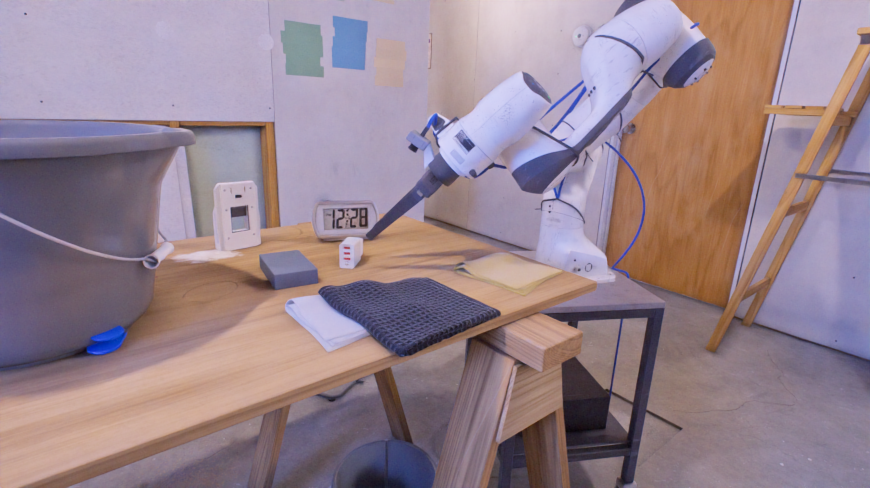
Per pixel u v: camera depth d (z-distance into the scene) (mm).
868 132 2043
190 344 566
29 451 389
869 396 1887
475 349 724
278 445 1176
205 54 1934
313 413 1641
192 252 896
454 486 720
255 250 923
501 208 3782
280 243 975
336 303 647
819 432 1655
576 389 1279
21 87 1608
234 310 661
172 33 1845
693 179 2697
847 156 2108
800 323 2337
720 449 1550
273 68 2116
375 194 2616
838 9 2060
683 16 905
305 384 497
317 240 1006
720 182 2591
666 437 1614
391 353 565
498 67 3592
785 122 2265
